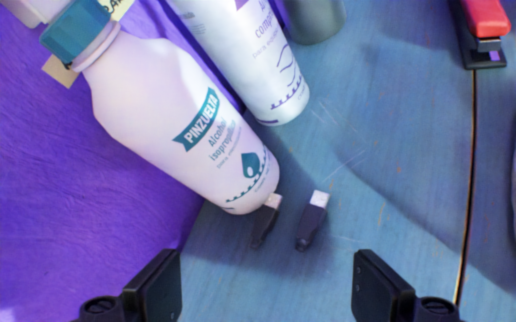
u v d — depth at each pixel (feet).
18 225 0.521
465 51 0.682
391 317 0.258
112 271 0.724
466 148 0.590
